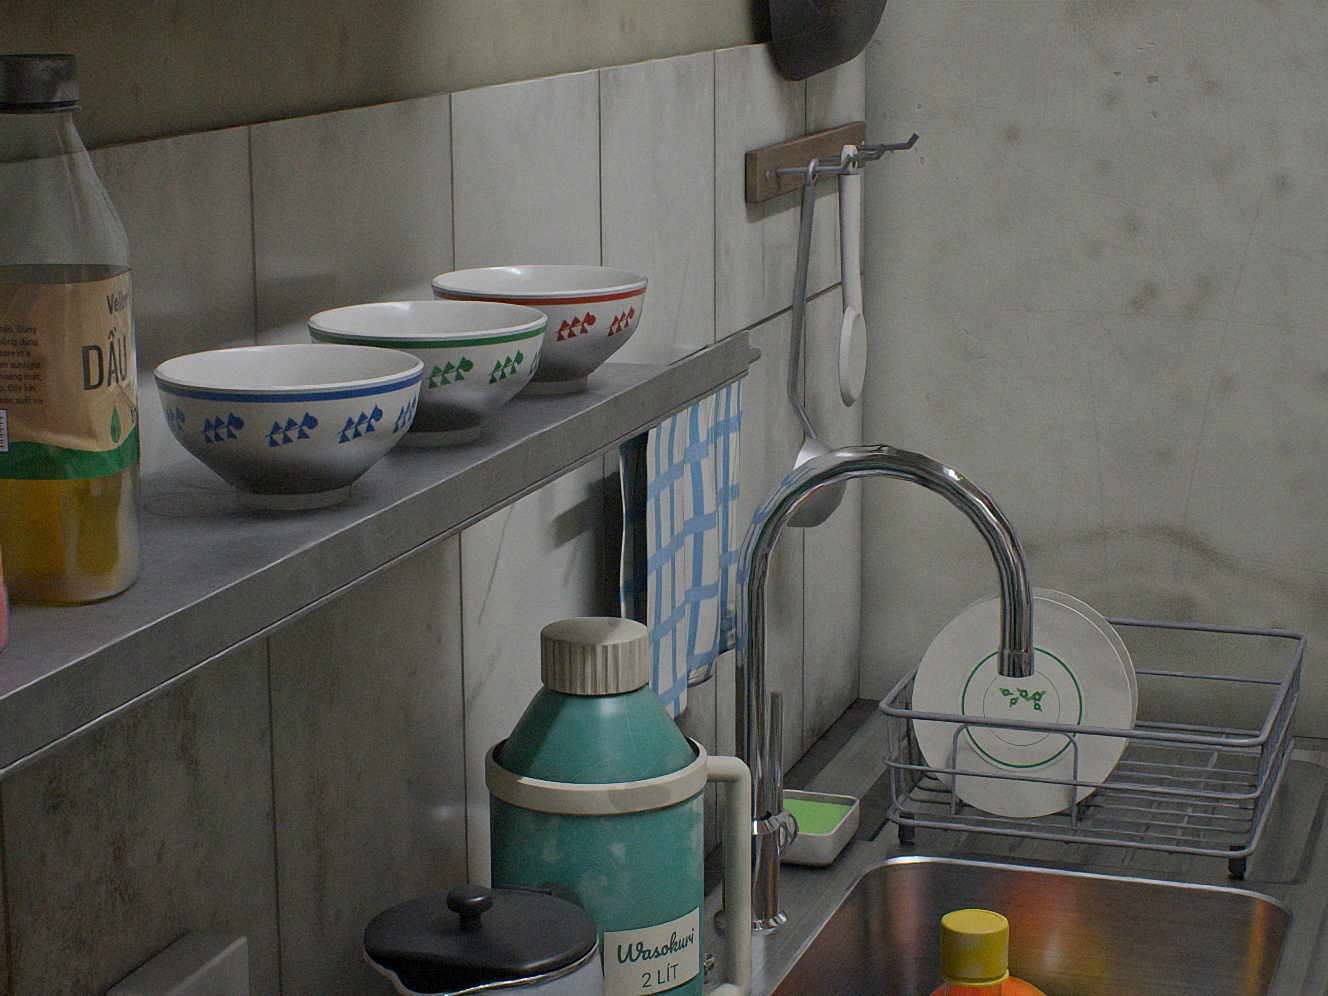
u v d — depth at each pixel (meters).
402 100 1.502
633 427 1.347
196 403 1.142
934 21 2.420
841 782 2.305
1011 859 2.115
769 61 2.160
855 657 2.541
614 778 1.528
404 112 1.502
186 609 0.921
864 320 2.495
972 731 2.171
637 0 1.885
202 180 1.288
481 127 1.608
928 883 2.122
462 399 1.289
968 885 2.113
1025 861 2.110
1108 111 2.387
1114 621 2.398
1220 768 2.357
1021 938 2.105
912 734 2.446
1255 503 2.414
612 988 1.544
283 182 1.368
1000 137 2.422
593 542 1.837
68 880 1.210
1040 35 2.393
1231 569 2.432
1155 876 2.075
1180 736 2.056
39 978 1.191
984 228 2.443
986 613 2.171
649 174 1.901
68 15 1.185
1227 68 2.347
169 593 1.029
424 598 1.570
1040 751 2.153
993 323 2.457
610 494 1.864
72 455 0.998
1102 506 2.458
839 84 2.364
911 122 2.445
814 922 1.985
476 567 1.642
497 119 1.631
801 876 2.081
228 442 1.143
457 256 1.585
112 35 1.221
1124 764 2.367
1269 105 2.342
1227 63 2.346
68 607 1.009
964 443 2.488
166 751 1.288
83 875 1.222
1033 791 2.150
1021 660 1.869
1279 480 2.403
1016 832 2.119
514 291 1.514
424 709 1.580
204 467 1.265
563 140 1.737
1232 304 2.386
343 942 1.492
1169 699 2.474
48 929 1.196
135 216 1.230
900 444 2.508
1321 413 2.380
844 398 2.268
